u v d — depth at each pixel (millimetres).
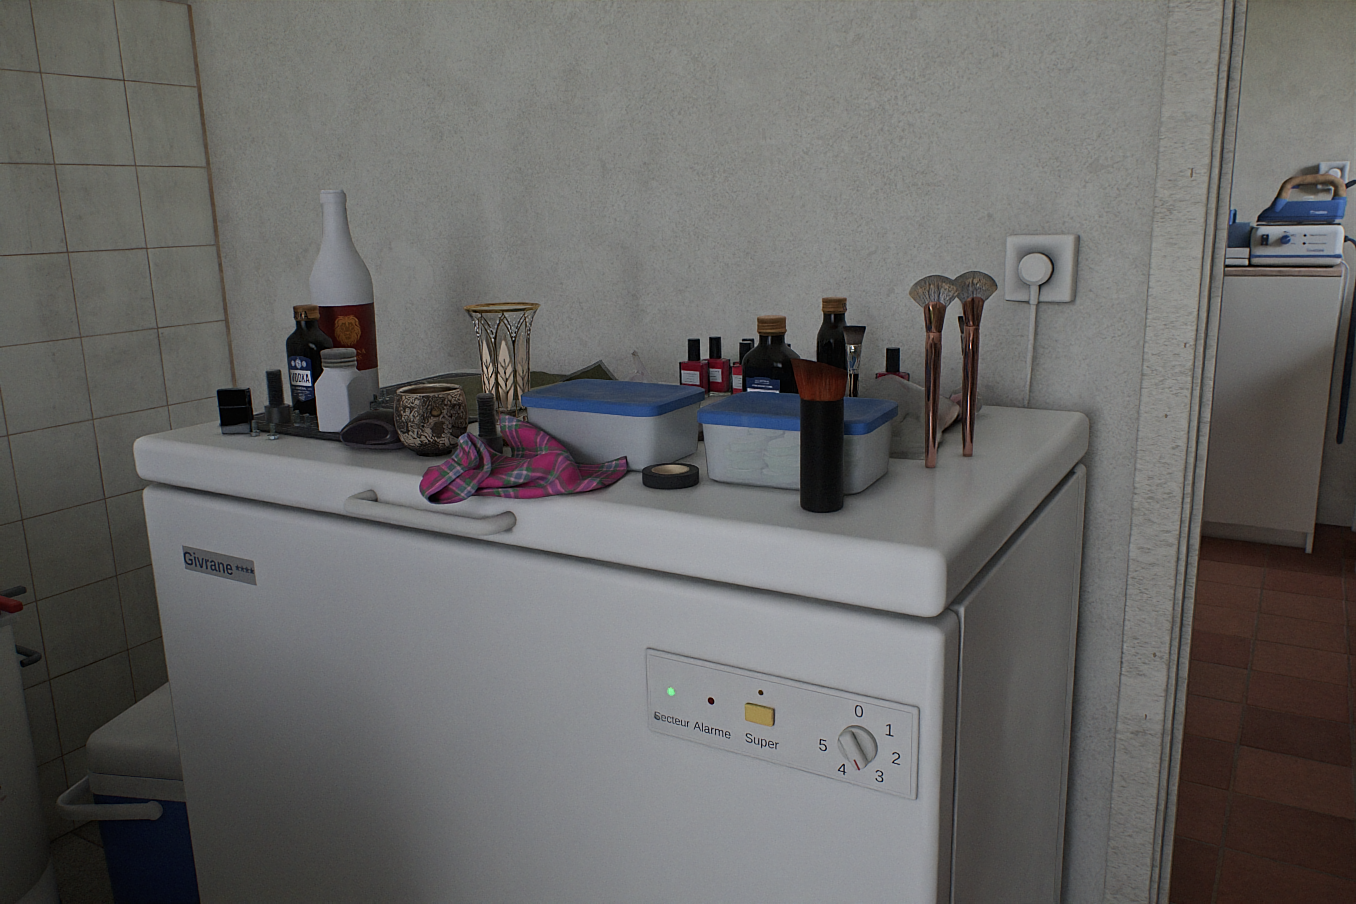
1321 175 3235
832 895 901
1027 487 1014
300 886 1298
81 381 1938
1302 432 3274
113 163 1952
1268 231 3242
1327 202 3217
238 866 1359
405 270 1913
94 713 2018
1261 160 3516
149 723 1684
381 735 1161
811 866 906
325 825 1247
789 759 890
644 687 959
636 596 942
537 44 1673
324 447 1198
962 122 1369
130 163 1980
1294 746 2190
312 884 1285
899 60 1394
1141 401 1318
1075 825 1486
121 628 2049
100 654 2018
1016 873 1145
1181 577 1345
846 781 866
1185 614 1383
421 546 1069
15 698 1527
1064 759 1353
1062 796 1366
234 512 1213
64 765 1978
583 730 1007
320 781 1234
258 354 2166
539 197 1731
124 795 1634
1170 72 1228
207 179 2119
